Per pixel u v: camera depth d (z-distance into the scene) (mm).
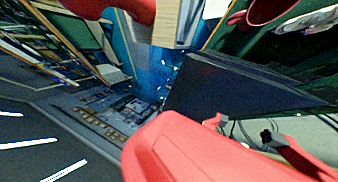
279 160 170
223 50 279
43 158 1462
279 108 111
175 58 1031
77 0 192
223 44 265
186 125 73
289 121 383
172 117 86
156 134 65
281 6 160
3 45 721
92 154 2220
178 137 61
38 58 2397
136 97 3951
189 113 292
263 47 228
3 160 1156
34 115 2455
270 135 64
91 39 1345
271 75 126
